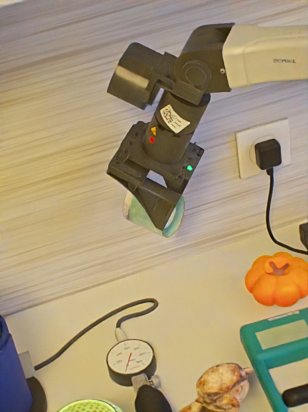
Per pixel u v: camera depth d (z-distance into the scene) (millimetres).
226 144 1387
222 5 1259
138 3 1220
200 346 1322
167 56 1156
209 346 1320
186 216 1438
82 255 1418
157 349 1329
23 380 1222
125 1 1213
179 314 1379
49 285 1430
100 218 1390
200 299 1399
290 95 1374
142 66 1136
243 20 1281
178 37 1265
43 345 1368
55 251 1398
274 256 1377
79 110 1280
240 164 1404
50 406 1273
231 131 1377
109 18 1219
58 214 1363
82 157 1322
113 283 1455
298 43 1048
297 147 1431
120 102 1293
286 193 1474
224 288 1410
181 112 1146
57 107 1267
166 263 1478
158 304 1397
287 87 1364
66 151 1309
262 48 1063
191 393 1256
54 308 1429
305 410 1206
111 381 1293
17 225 1352
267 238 1488
